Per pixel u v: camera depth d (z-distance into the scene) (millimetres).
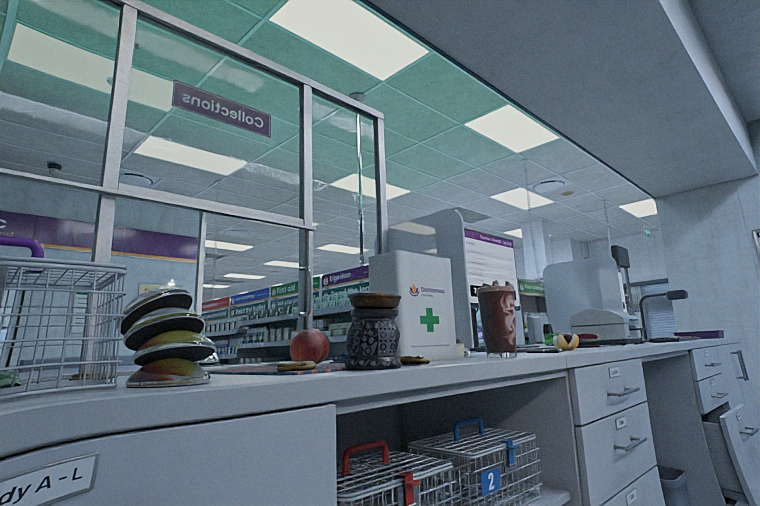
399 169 6165
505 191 7242
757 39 2829
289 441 510
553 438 1061
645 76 2282
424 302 942
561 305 2302
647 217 9239
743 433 1904
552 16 1835
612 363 1232
